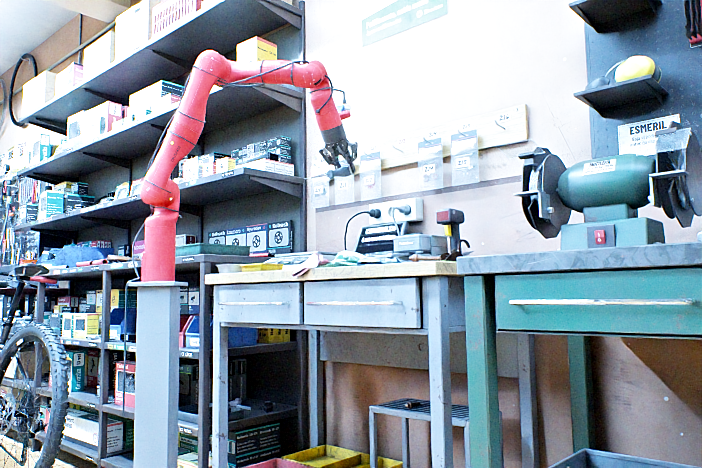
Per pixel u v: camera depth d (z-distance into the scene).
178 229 3.281
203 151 3.152
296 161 2.642
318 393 2.401
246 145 2.903
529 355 1.789
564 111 1.813
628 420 1.631
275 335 2.481
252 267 1.985
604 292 1.085
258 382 2.722
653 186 1.183
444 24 2.143
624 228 1.255
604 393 1.679
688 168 1.182
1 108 5.565
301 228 2.563
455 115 2.084
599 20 1.716
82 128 3.495
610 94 1.593
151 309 1.750
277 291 1.843
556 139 1.825
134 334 2.607
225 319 2.019
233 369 2.657
